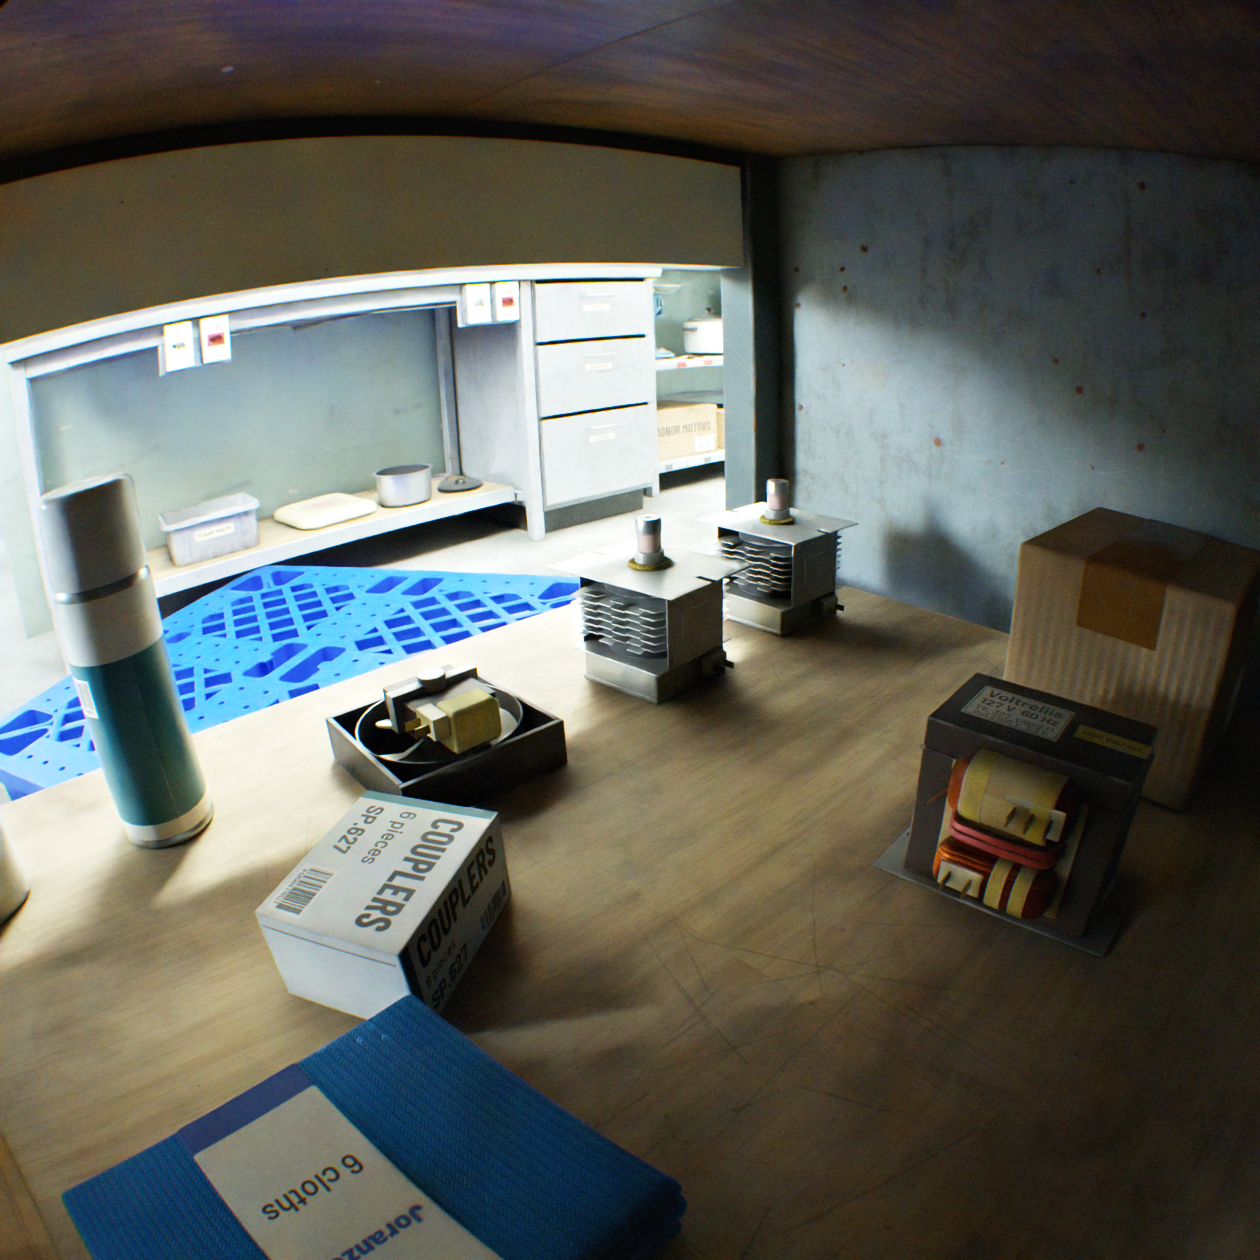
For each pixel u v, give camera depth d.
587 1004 0.285
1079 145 0.449
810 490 0.755
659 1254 0.183
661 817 0.399
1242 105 0.257
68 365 1.487
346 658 1.481
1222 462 0.456
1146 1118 0.199
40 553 1.560
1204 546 0.400
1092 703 0.391
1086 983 0.267
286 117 0.377
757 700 0.511
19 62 0.167
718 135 0.560
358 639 1.567
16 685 1.702
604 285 2.505
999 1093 0.227
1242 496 0.451
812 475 0.748
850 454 0.709
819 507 0.753
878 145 0.563
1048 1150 0.199
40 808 0.389
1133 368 0.489
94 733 0.339
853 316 0.658
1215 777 0.385
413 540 2.725
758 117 0.496
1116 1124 0.201
